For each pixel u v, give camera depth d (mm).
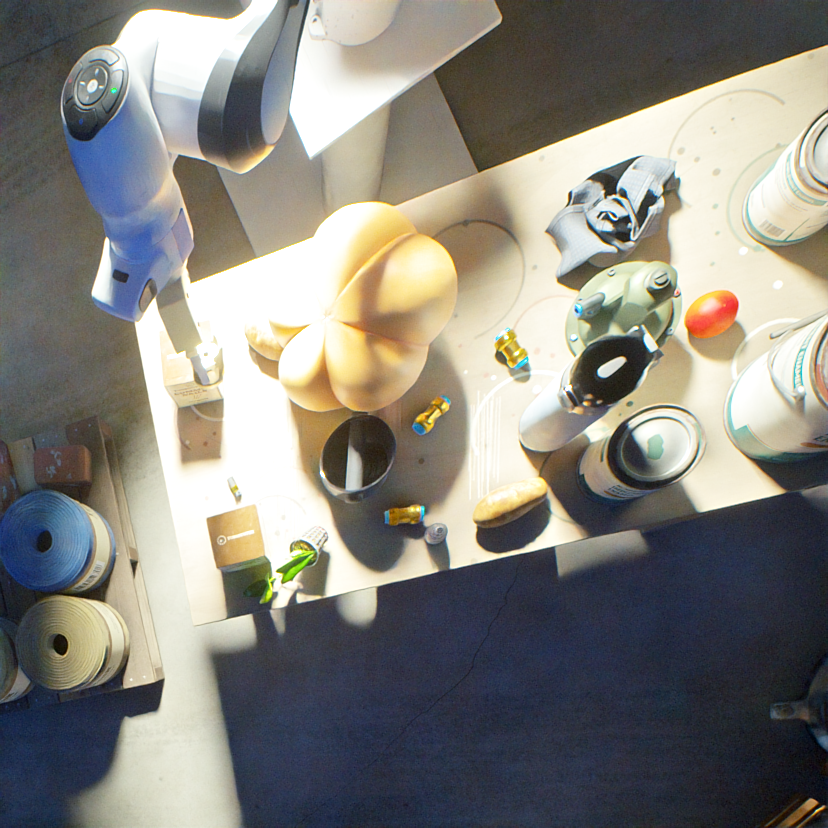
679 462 942
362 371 961
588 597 1741
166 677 2023
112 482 1894
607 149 1032
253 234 1841
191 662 2000
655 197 986
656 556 1700
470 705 1828
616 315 958
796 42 1555
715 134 1001
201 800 2033
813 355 842
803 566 1636
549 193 1054
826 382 841
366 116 1269
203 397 1171
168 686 2024
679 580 1694
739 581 1667
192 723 2017
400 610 1847
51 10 1929
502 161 1705
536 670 1783
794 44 1556
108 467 1885
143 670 1913
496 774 1829
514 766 1817
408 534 1139
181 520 1228
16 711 2022
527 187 1059
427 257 905
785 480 1017
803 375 860
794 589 1644
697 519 1674
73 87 645
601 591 1733
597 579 1733
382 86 1256
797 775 1676
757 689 1678
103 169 666
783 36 1559
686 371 1033
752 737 1690
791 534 1636
